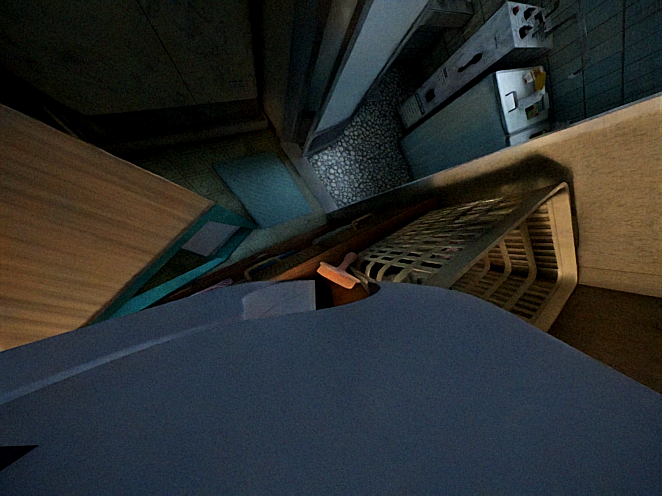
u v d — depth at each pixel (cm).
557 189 21.0
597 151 21.0
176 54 48.7
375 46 47.3
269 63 59.6
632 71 78.9
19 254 14.3
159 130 74.2
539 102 92.9
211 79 59.5
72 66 42.8
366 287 32.7
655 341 20.7
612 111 19.7
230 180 88.5
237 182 89.9
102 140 66.4
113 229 16.4
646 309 23.9
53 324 15.4
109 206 16.2
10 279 14.2
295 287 6.9
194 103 65.9
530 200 20.4
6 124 13.5
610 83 84.4
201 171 84.3
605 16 76.1
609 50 79.8
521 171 27.4
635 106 17.6
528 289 34.0
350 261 26.2
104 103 53.7
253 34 56.4
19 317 14.5
